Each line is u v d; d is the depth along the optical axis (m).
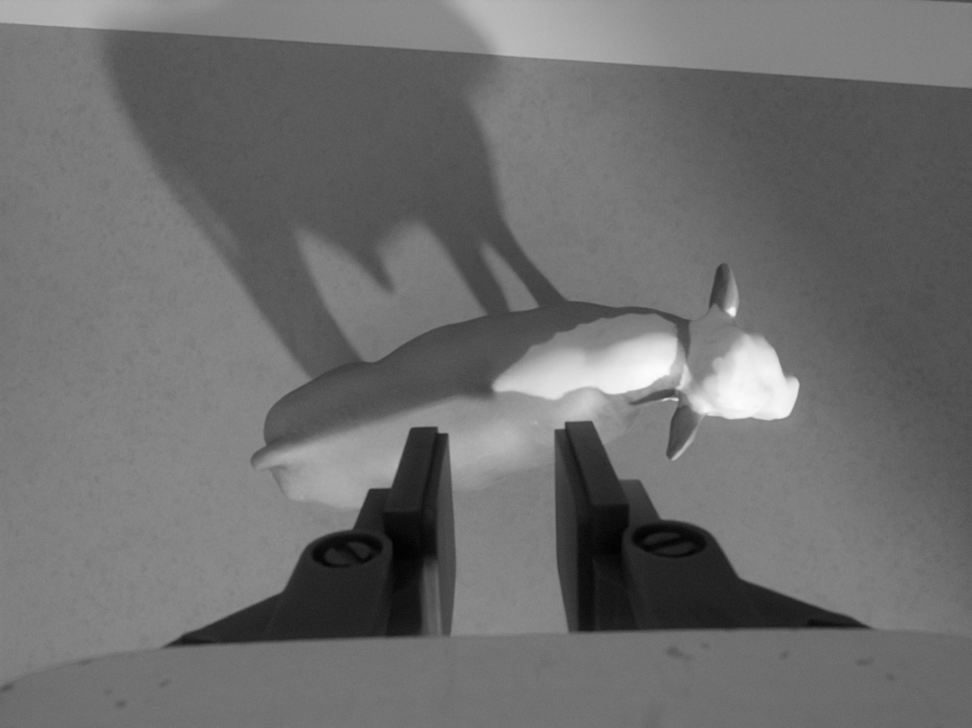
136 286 0.252
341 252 0.246
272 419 0.175
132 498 0.244
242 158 0.253
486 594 0.230
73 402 0.250
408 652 0.062
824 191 0.232
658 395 0.165
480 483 0.181
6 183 0.261
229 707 0.054
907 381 0.224
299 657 0.062
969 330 0.223
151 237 0.253
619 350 0.156
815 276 0.230
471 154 0.245
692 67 0.240
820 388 0.226
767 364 0.156
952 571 0.217
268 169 0.252
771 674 0.056
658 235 0.236
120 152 0.258
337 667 0.060
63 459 0.248
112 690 0.058
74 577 0.244
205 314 0.249
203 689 0.057
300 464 0.169
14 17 0.268
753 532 0.223
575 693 0.054
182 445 0.245
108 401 0.249
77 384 0.251
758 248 0.232
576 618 0.107
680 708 0.051
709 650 0.060
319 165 0.250
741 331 0.153
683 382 0.159
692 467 0.227
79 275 0.255
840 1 0.238
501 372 0.165
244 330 0.247
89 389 0.250
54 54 0.265
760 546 0.223
